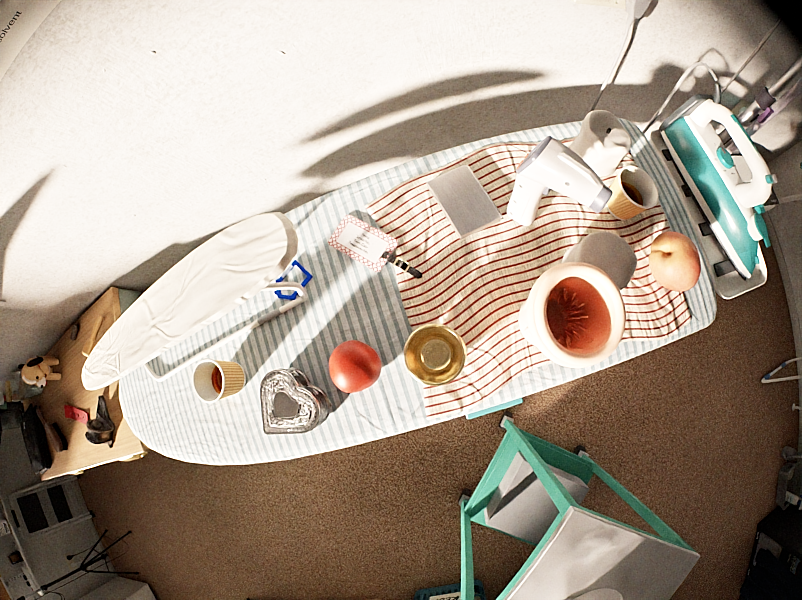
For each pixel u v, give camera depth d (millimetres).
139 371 537
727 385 957
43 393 769
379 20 256
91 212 391
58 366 723
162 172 404
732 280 314
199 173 452
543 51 320
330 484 1406
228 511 1552
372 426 436
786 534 588
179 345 507
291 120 414
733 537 916
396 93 411
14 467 1408
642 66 304
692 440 1020
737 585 863
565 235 366
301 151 501
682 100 374
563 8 216
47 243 379
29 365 572
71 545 1669
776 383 843
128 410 552
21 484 1425
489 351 397
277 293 453
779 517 725
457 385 408
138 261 620
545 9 226
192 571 1675
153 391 529
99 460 680
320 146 504
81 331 676
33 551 1289
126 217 460
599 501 1142
